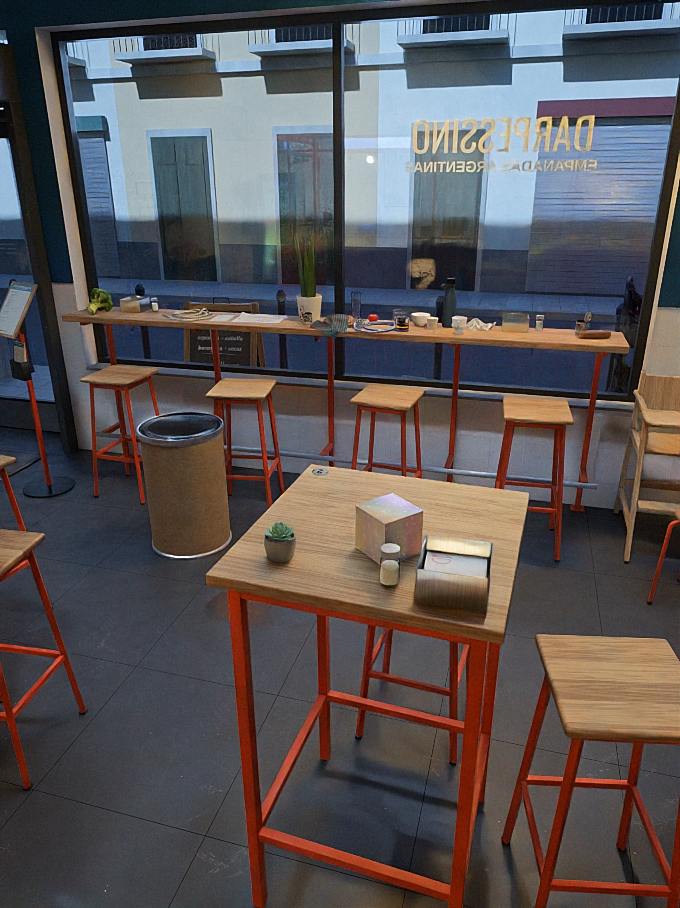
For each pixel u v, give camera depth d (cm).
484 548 133.3
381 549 129.4
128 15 362.1
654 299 353.5
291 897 179.8
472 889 181.6
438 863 188.5
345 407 412.2
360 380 416.8
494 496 168.4
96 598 308.7
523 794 176.9
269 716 240.4
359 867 158.1
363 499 167.2
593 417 373.1
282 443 433.7
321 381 418.1
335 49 352.2
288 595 130.8
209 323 377.4
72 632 285.6
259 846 168.1
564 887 154.1
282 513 160.4
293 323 376.3
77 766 220.3
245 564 139.3
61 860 189.9
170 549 339.0
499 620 121.2
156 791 211.1
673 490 365.5
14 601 306.8
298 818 202.0
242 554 143.0
